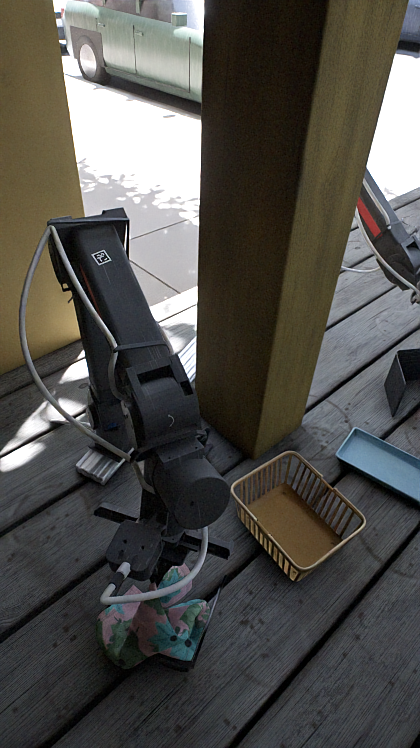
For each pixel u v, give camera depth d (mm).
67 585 697
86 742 561
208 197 654
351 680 616
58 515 779
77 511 786
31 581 698
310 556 736
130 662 579
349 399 1001
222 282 712
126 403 478
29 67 761
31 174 851
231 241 657
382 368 1079
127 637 583
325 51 453
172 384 483
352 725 581
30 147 826
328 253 659
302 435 923
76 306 658
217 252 690
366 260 1454
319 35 443
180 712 585
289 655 636
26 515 781
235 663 626
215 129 590
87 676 611
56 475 837
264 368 727
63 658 625
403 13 501
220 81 552
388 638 655
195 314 1215
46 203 898
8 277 924
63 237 544
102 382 717
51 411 950
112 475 841
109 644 602
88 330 660
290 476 851
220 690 603
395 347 1139
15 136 800
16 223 879
